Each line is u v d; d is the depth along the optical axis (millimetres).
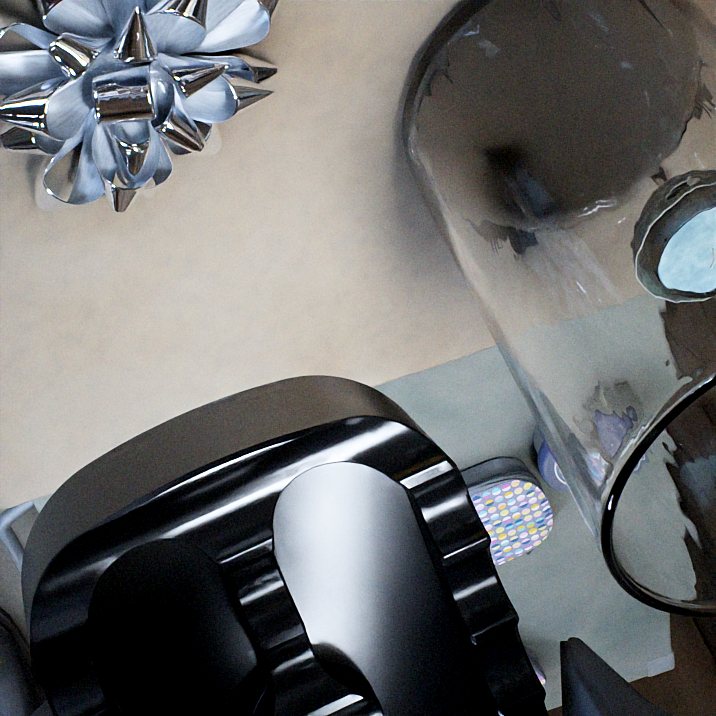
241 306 601
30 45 502
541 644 1469
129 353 602
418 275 615
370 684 199
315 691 191
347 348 632
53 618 180
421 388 1187
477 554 192
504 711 197
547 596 1418
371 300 617
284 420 184
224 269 586
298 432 180
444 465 185
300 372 634
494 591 195
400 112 559
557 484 1254
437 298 626
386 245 600
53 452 627
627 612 1471
